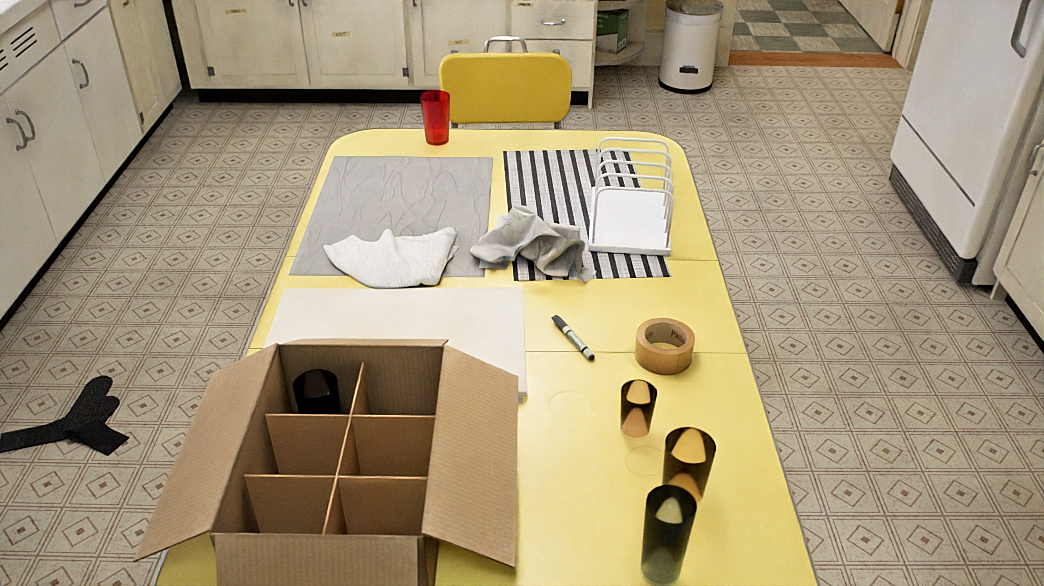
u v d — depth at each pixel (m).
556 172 2.126
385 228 1.916
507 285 1.750
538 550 1.235
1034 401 2.589
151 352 2.739
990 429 2.494
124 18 3.504
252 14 3.921
